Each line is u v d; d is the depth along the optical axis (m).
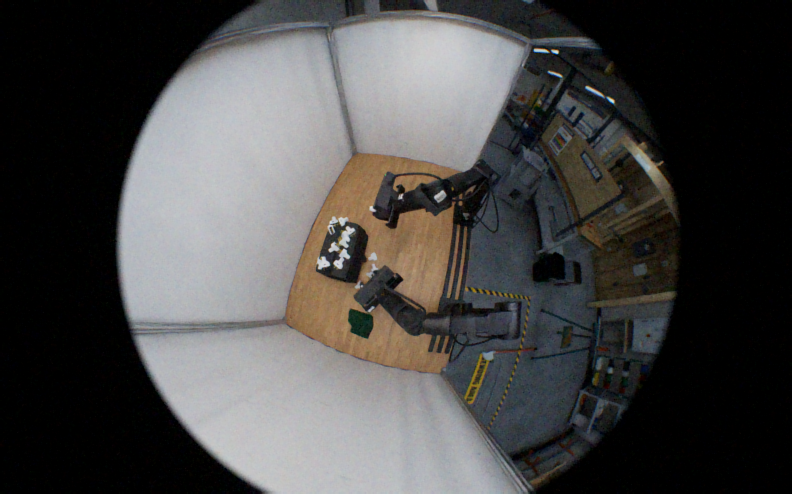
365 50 0.317
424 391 0.405
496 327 0.263
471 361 1.291
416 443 0.145
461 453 0.102
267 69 0.154
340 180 0.950
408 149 0.948
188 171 0.108
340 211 0.867
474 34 0.169
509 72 0.265
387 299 0.403
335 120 0.665
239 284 0.360
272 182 0.449
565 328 0.953
